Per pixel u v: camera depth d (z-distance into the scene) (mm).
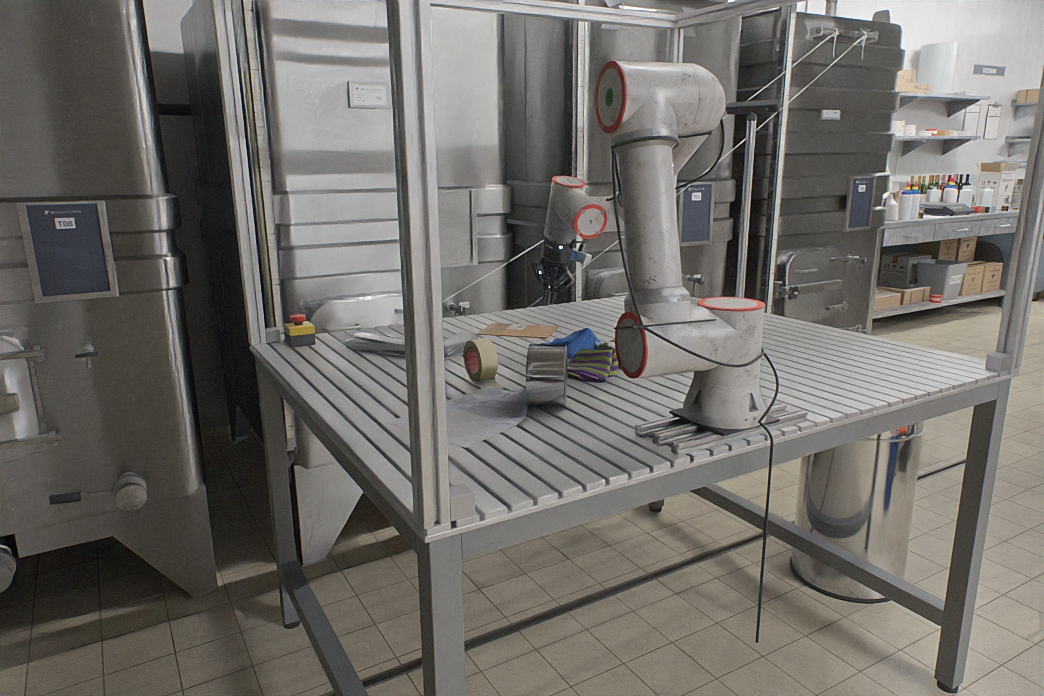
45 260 1974
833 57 3349
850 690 1968
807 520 2410
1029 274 1673
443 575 1050
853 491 2270
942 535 2761
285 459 2119
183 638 2208
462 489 1044
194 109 3222
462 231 2584
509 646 2151
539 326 2201
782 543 2708
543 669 2053
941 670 1963
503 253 2693
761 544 2702
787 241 3489
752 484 3195
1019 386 4511
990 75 6910
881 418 1520
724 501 2584
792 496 3080
